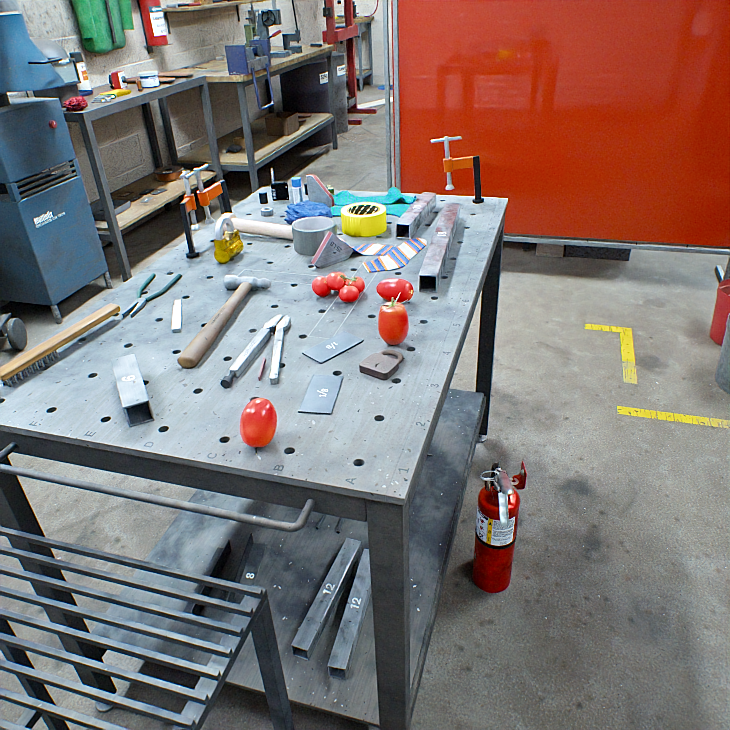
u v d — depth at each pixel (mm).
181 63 4537
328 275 1235
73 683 739
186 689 727
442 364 1035
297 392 985
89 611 823
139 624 803
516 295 3135
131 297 1310
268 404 854
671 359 2577
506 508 1488
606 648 1513
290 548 1549
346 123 6468
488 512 1513
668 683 1434
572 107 2815
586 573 1700
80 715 706
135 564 888
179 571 872
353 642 1287
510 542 1567
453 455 1815
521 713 1392
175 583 1475
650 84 2680
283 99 5879
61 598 1229
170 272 1415
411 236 1526
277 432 901
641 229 3008
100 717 1427
